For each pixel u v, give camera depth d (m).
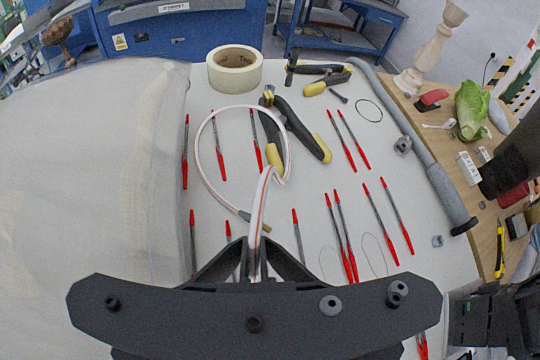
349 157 0.305
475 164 0.413
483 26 0.903
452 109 0.537
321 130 0.333
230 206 0.231
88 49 1.621
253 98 0.346
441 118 0.483
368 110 0.388
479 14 0.886
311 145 0.291
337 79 0.393
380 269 0.225
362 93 0.417
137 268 0.097
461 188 0.355
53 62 1.135
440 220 0.279
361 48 1.990
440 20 1.293
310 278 0.084
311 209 0.257
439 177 0.289
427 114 0.473
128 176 0.120
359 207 0.269
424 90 0.549
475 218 0.230
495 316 0.113
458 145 0.436
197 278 0.077
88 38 1.449
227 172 0.264
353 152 0.320
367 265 0.227
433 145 0.407
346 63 0.480
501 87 1.057
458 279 0.224
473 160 0.420
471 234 0.298
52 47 1.194
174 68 0.227
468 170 0.364
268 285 0.051
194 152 0.263
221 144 0.285
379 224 0.260
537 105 0.272
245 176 0.265
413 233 0.260
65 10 0.691
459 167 0.389
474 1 0.867
